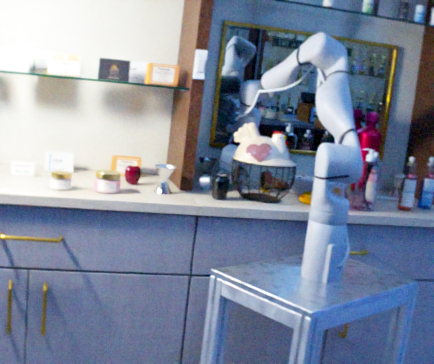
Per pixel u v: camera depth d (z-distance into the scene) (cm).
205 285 192.1
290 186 199.6
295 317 142.4
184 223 187.0
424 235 207.6
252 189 219.3
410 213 209.5
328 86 172.4
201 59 195.3
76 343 185.8
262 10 224.9
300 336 142.1
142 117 221.8
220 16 221.8
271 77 200.6
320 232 159.0
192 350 195.1
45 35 208.8
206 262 190.8
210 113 227.4
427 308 213.4
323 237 158.9
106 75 196.4
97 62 214.7
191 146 201.6
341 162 155.7
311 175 241.1
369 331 209.4
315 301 145.8
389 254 205.6
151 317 189.9
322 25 231.3
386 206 216.8
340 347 207.8
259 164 194.0
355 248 202.1
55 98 213.5
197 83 198.3
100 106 217.7
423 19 240.6
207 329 162.6
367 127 234.3
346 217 160.0
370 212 203.6
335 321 146.2
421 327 214.3
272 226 193.8
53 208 177.0
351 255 202.3
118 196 184.4
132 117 221.0
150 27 216.7
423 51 240.9
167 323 191.5
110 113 218.9
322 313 141.7
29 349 182.7
